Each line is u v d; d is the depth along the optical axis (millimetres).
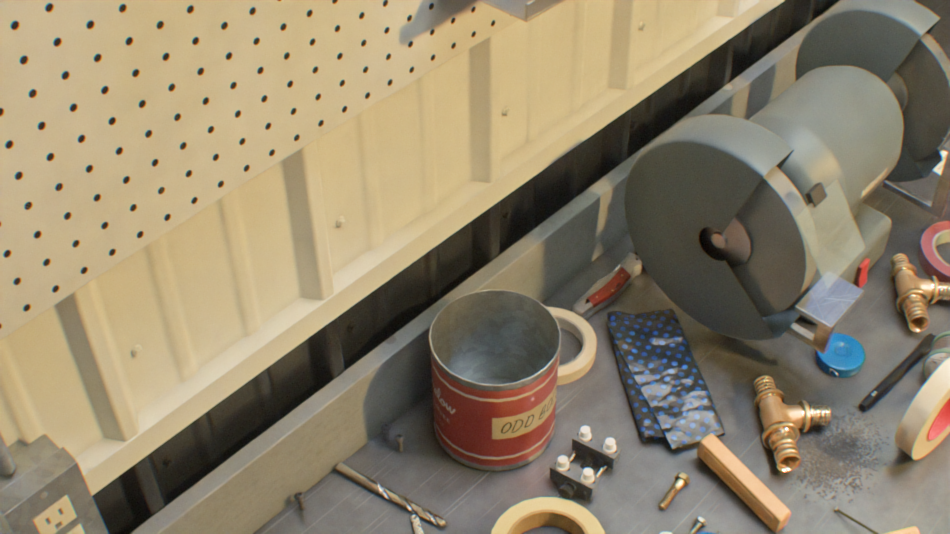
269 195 965
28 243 738
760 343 1303
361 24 890
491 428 1128
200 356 994
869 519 1124
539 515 1114
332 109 913
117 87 736
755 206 1134
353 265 1096
